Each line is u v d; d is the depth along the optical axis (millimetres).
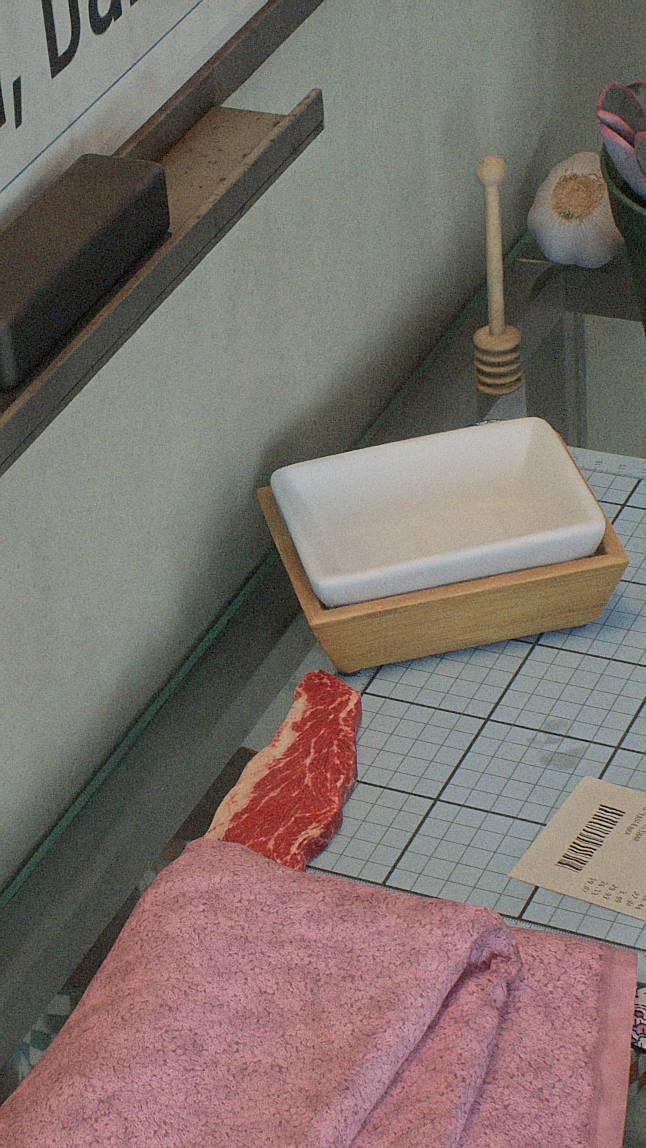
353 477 1229
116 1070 976
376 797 1128
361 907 1024
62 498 1107
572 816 1105
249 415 1234
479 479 1232
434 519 1230
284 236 1232
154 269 999
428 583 1168
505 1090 981
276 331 1242
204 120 1105
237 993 1007
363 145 1283
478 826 1108
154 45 1073
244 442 1235
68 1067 987
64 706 1139
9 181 1002
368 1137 961
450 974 991
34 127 1010
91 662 1152
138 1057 980
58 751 1141
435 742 1150
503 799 1118
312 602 1171
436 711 1165
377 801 1126
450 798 1123
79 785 1162
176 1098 970
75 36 1023
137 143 1069
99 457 1126
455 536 1219
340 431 1319
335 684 1170
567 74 1481
